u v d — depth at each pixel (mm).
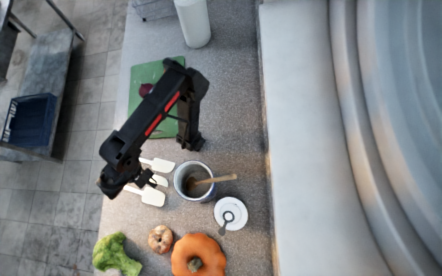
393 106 498
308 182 583
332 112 610
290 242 561
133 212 904
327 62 650
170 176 893
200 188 830
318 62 658
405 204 473
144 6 1210
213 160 852
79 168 2169
